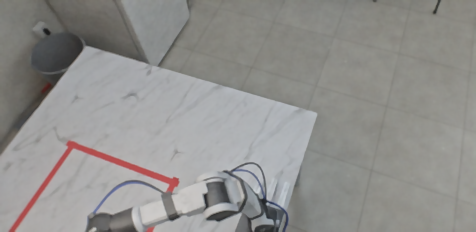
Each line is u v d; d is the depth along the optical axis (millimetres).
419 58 2398
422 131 2115
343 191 1950
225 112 1380
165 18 2321
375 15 2622
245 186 822
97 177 1265
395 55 2420
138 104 1418
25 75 2225
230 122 1356
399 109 2200
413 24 2559
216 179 780
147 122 1373
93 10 2040
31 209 1215
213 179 777
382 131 2127
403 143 2081
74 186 1251
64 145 1338
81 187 1248
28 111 2323
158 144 1321
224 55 2491
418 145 2070
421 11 2621
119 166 1283
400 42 2477
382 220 1860
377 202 1910
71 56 2255
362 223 1857
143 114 1393
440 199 1903
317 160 2051
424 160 2021
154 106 1410
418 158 2028
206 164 1271
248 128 1338
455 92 2245
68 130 1371
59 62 2232
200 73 2418
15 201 1233
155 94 1440
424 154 2039
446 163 2005
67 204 1219
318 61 2424
